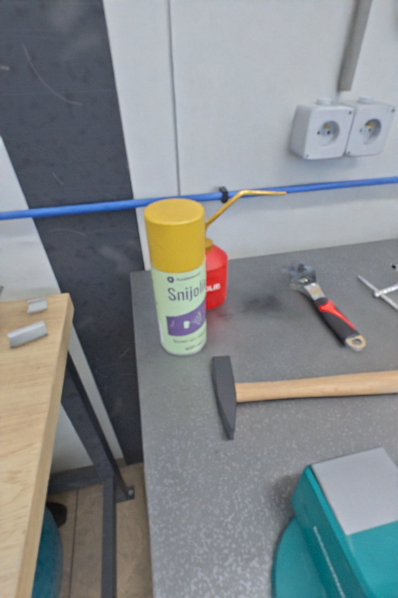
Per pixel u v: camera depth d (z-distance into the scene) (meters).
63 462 1.065
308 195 0.634
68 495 1.101
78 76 0.436
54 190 0.522
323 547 0.223
